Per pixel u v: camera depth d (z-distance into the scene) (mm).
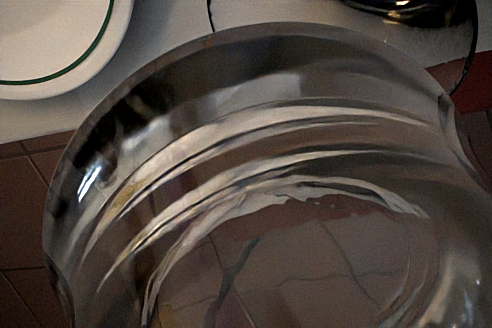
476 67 717
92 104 481
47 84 459
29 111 502
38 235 1853
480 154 1334
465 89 734
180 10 421
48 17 443
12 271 1976
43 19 445
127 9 409
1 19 455
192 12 420
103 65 436
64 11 436
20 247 1904
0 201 1824
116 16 414
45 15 443
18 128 515
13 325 2125
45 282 1954
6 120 514
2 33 461
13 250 1921
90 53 436
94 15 424
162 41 437
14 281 1998
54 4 436
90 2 422
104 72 463
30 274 1956
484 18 369
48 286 1960
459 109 750
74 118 493
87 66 441
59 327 2054
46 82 459
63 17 438
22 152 1701
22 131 516
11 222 1857
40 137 1654
